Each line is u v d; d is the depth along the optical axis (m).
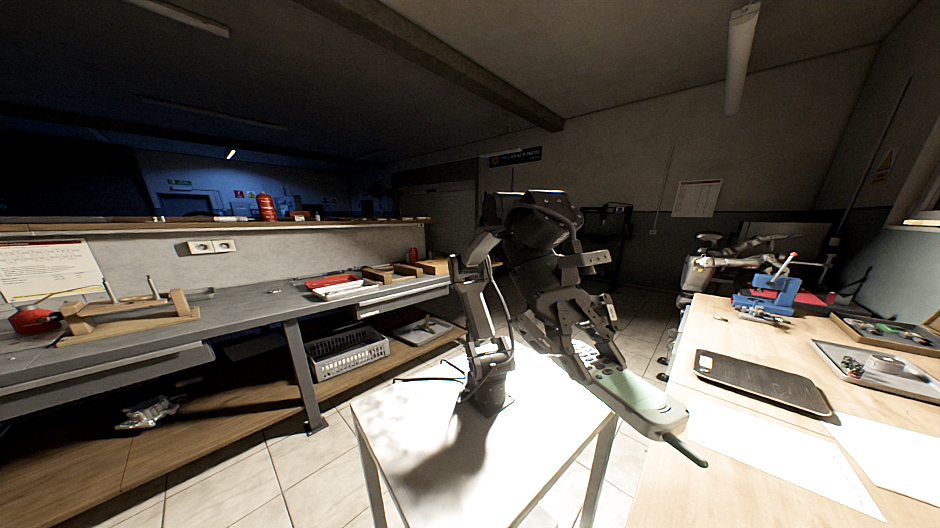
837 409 0.534
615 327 0.286
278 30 2.121
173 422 1.110
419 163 6.618
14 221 0.829
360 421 0.477
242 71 2.746
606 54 2.386
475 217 1.841
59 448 0.983
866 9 1.840
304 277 1.535
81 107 3.757
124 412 1.162
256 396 1.273
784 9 1.849
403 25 1.966
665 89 3.028
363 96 3.300
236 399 1.251
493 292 3.580
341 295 1.187
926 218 1.243
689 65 2.544
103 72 2.797
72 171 5.596
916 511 0.349
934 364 0.705
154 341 0.787
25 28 2.132
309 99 3.405
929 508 0.353
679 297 1.612
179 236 1.182
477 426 0.469
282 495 0.982
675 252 3.448
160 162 6.449
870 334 0.874
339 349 1.694
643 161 3.452
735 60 1.573
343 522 0.897
